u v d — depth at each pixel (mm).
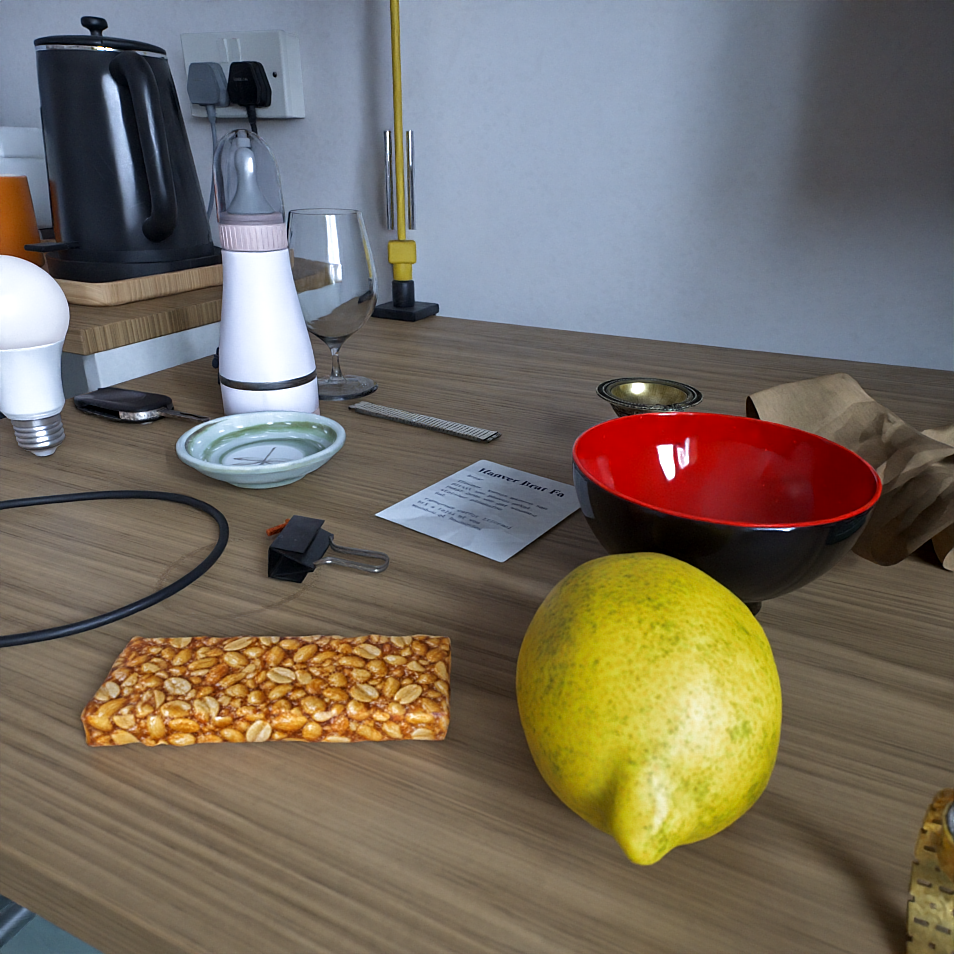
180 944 190
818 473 335
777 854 215
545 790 234
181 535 382
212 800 229
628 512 276
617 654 193
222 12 895
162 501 418
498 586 341
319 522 358
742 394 612
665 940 191
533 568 356
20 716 262
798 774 242
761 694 194
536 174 805
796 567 268
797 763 246
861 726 262
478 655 295
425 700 249
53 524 392
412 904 199
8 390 439
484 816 225
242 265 479
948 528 353
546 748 199
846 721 264
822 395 402
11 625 311
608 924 195
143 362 683
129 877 206
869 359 734
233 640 278
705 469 367
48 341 435
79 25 989
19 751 248
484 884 204
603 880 206
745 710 189
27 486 434
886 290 707
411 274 856
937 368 713
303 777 238
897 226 685
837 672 289
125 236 762
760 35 678
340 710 244
